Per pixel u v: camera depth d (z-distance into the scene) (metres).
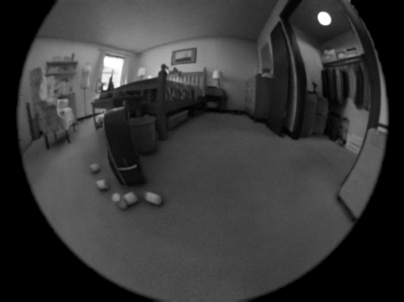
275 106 1.307
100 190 0.177
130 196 0.235
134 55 2.973
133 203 0.232
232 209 0.281
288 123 1.110
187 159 0.700
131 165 0.337
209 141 1.023
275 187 0.340
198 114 2.397
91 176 0.207
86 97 1.235
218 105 2.600
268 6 0.540
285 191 0.275
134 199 0.238
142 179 0.377
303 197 0.157
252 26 1.450
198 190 0.416
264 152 0.754
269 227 0.117
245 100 2.595
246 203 0.299
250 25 1.436
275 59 1.198
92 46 0.794
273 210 0.197
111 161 0.271
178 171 0.558
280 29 0.701
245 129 1.414
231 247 0.082
